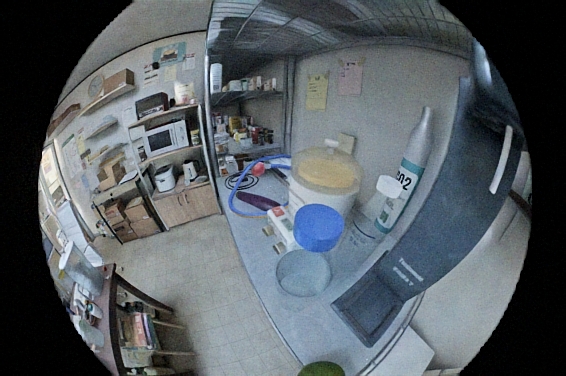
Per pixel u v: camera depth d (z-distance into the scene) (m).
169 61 0.674
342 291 0.413
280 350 0.570
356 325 0.160
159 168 1.189
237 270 1.093
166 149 0.983
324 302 0.412
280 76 0.639
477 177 0.056
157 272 0.879
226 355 0.481
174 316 0.612
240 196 0.463
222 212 1.697
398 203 0.260
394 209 0.272
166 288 0.787
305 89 0.526
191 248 1.204
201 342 0.514
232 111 1.463
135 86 0.580
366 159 0.405
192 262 1.077
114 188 0.696
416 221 0.157
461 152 0.073
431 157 0.216
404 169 0.230
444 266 0.106
